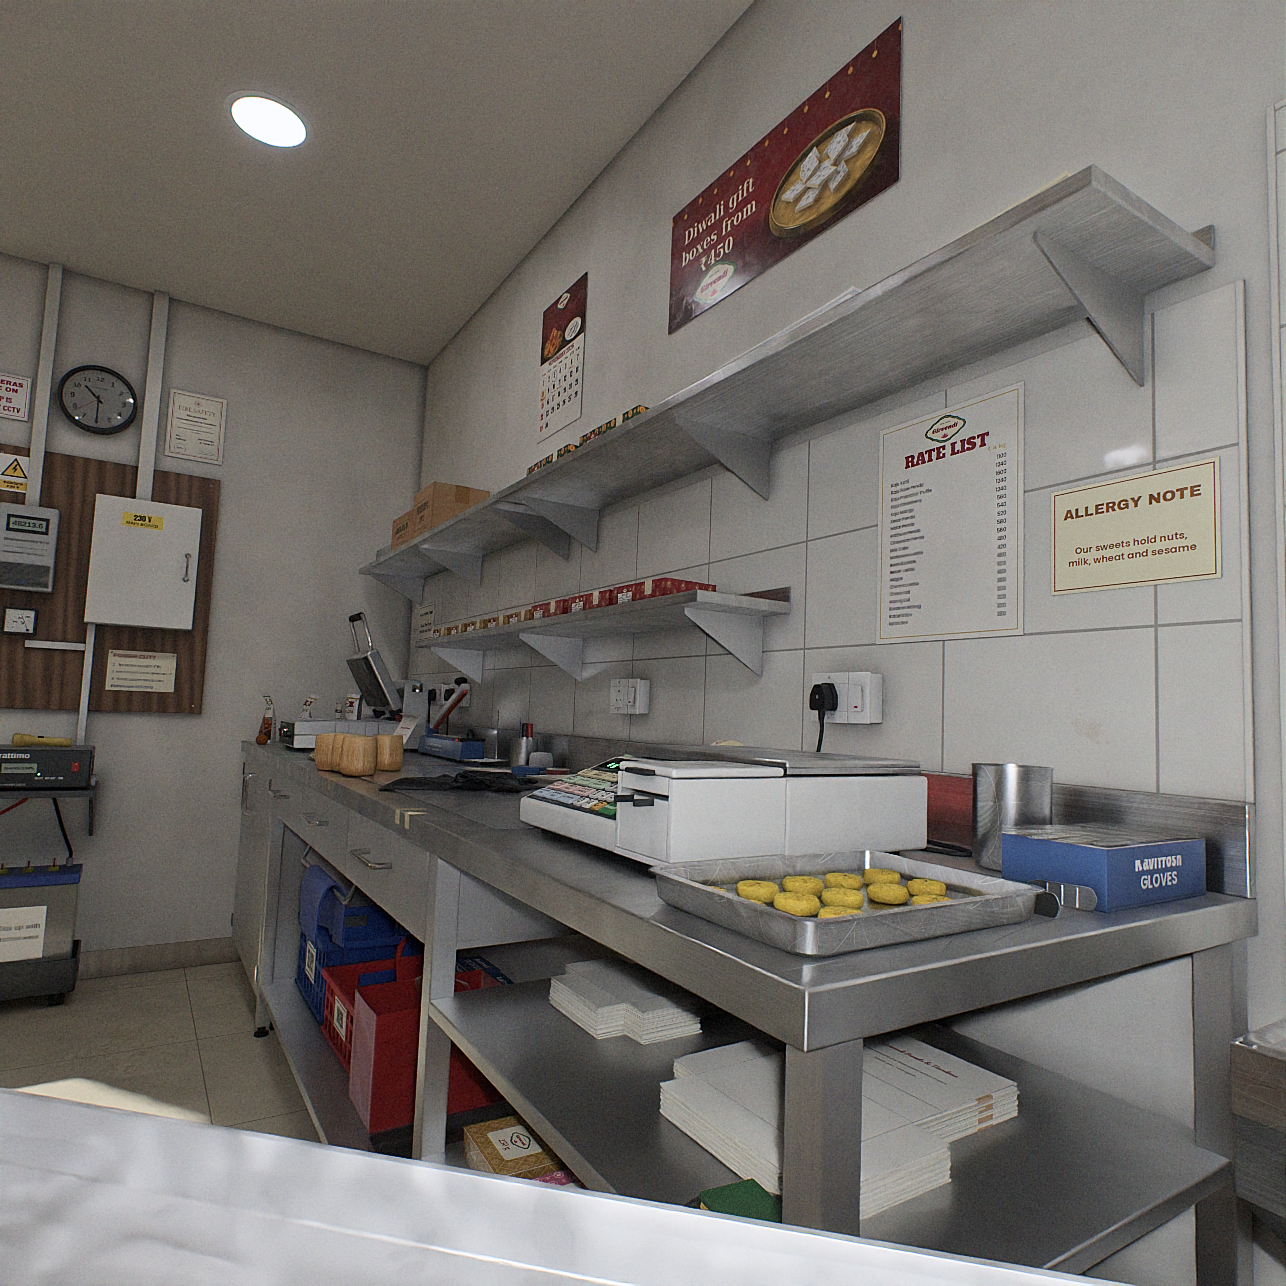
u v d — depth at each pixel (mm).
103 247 2847
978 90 1246
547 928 1322
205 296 3168
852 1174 533
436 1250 211
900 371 1253
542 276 2654
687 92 1971
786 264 1604
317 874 1884
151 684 3076
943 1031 1136
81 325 3026
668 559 1874
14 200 2594
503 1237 209
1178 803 915
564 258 2516
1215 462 922
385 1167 217
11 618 2833
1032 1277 182
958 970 591
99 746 2996
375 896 1450
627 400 2108
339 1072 1936
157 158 2363
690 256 1896
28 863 2715
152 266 2961
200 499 3195
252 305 3225
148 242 2805
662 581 1576
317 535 3443
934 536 1243
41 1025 2523
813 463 1486
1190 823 904
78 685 2955
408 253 2809
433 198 2498
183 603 3050
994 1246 670
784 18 1669
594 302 2315
